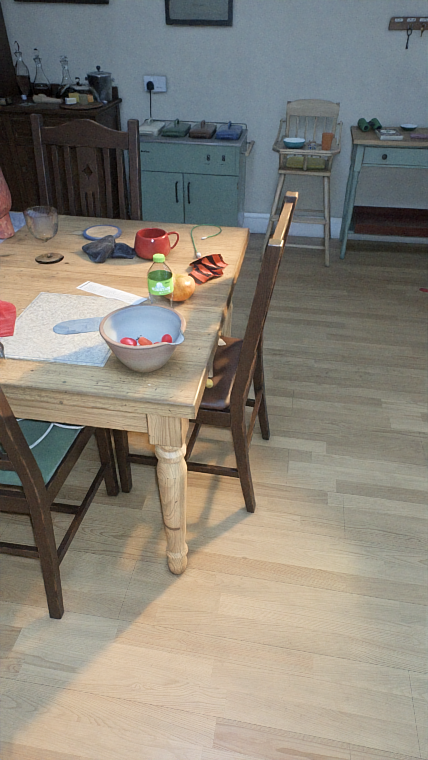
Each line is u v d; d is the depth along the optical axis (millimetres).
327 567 1658
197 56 3349
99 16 3312
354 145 3390
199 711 1329
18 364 1239
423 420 2231
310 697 1357
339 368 2535
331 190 3699
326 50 3219
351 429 2181
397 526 1788
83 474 1967
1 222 1822
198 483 1935
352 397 2354
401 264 3511
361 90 3313
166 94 3508
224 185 3299
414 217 3642
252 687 1374
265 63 3311
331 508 1846
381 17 3084
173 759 1249
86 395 1153
